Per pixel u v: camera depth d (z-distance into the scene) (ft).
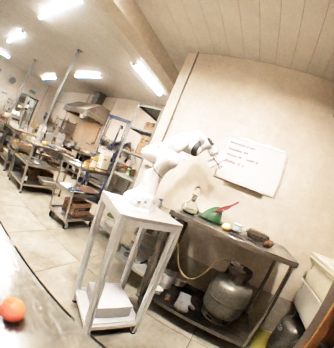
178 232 3.541
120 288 4.057
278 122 5.901
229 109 6.651
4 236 1.884
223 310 3.995
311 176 5.245
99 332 3.186
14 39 9.998
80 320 3.287
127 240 7.414
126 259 5.552
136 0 5.294
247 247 3.864
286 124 5.782
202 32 6.126
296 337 3.181
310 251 4.886
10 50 12.293
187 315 4.186
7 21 7.464
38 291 1.425
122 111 18.380
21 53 12.690
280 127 5.855
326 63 4.628
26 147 10.101
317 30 3.680
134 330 3.498
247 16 4.546
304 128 5.515
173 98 7.624
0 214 5.507
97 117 17.753
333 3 2.601
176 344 3.574
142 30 6.383
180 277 6.012
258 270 5.442
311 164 5.292
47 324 1.122
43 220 6.979
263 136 6.052
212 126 6.810
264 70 6.307
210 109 6.935
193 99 7.268
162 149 3.555
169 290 5.147
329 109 5.193
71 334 1.151
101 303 3.282
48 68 15.436
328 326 1.983
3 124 11.202
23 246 4.725
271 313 4.937
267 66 6.276
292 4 3.348
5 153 10.652
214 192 6.436
